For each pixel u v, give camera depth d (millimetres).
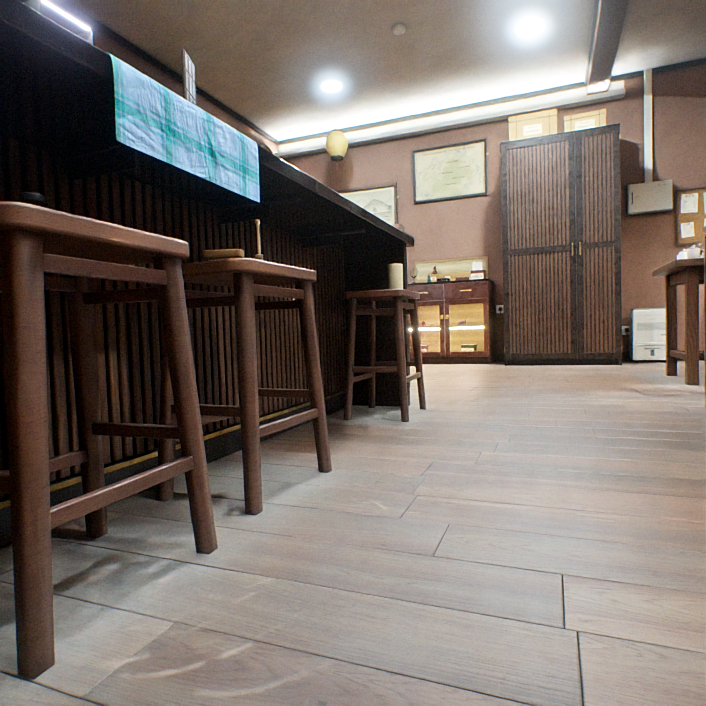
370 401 2517
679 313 4764
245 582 801
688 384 2974
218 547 934
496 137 5290
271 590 773
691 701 521
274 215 1749
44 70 757
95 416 977
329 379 2396
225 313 1644
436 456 1538
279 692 553
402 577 800
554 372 4019
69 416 1119
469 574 802
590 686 547
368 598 741
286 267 1233
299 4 3632
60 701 551
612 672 568
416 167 5610
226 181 1058
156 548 939
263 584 792
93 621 705
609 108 4890
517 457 1495
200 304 1172
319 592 762
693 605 695
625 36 4178
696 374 2957
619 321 4421
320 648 628
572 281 4544
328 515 1078
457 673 575
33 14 673
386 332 2542
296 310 2108
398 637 645
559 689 544
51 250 761
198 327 1517
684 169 4689
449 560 852
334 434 1912
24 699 556
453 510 1085
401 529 990
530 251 4662
